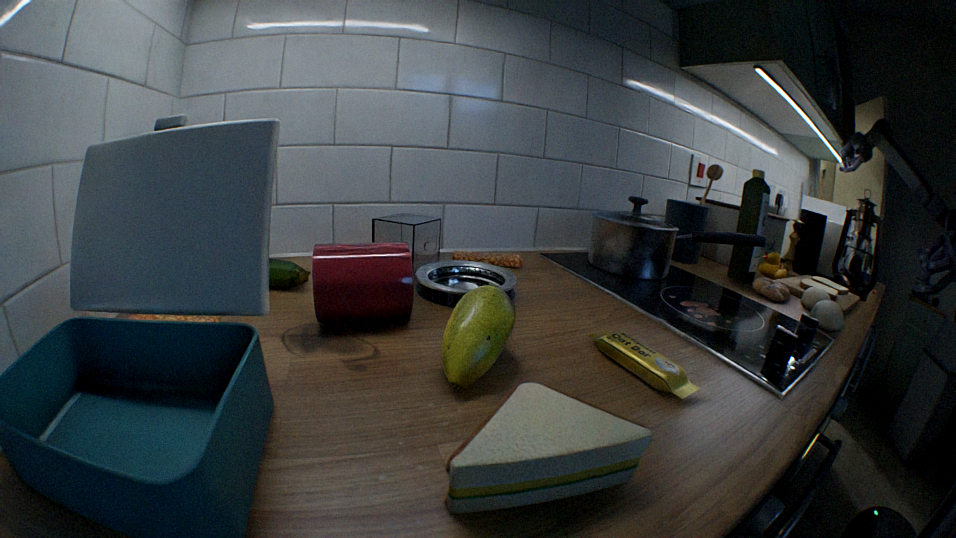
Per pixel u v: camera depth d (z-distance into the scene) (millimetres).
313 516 137
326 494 153
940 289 190
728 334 351
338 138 539
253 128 211
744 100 786
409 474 176
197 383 201
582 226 751
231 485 114
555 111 648
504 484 147
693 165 810
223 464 112
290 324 335
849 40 1075
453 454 146
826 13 522
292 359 275
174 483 79
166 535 81
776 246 747
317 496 150
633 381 275
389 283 329
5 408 57
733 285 577
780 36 419
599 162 717
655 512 144
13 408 65
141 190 183
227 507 103
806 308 450
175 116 194
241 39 424
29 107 94
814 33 483
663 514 141
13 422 61
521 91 614
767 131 933
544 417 173
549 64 613
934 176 632
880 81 930
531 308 425
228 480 112
